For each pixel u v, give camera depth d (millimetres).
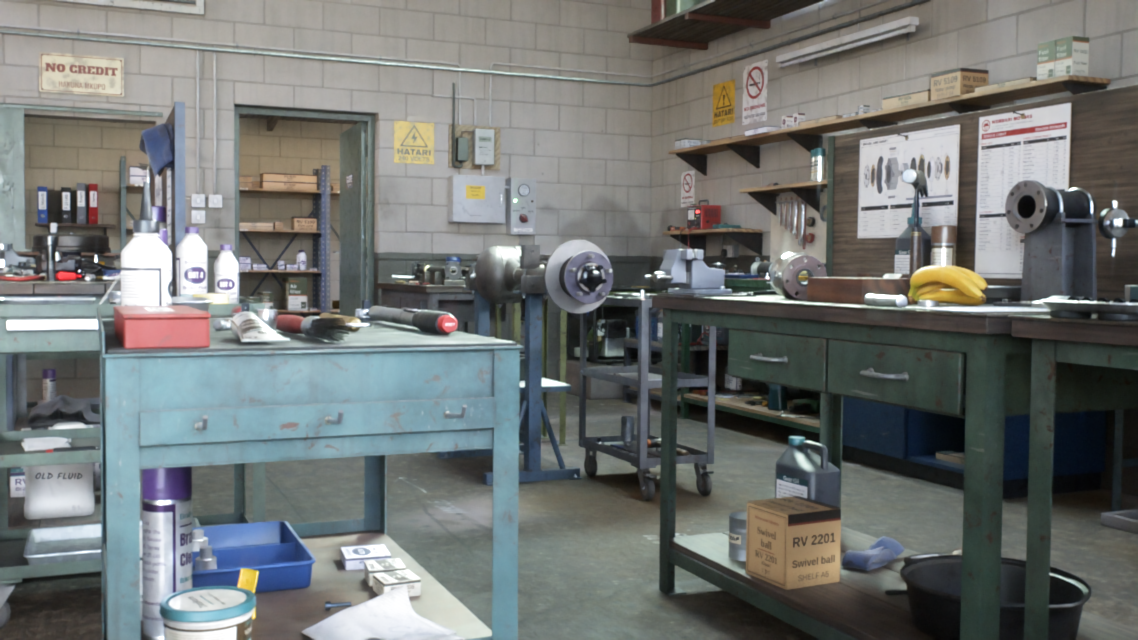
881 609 2626
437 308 6077
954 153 3005
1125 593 3331
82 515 3501
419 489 4773
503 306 6416
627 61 8754
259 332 1385
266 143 10791
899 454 5170
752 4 6836
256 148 10756
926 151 3105
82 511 3497
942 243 2953
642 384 4547
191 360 1298
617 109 8740
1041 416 1978
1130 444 4806
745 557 3047
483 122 8305
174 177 3542
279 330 1613
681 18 7239
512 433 1458
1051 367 1957
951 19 5782
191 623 1365
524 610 3109
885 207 3265
